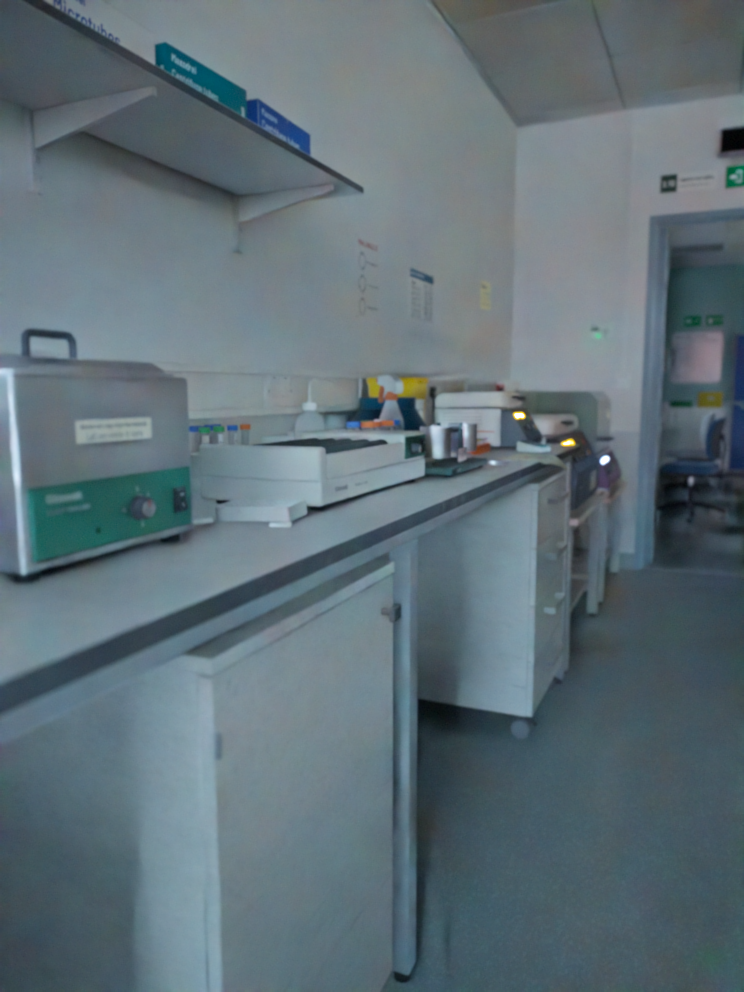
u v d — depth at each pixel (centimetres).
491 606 237.4
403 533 126.4
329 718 104.9
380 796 123.8
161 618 65.9
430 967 145.9
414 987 141.0
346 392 255.0
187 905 84.0
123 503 87.1
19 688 52.5
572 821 195.2
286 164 172.4
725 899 165.1
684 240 821.4
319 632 100.7
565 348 472.4
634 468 464.6
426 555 244.2
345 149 257.7
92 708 86.1
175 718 81.3
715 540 561.8
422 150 323.2
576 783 214.2
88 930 91.1
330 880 108.0
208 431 147.5
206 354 193.2
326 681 103.4
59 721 88.6
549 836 188.7
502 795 207.9
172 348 181.0
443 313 359.4
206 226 190.4
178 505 95.2
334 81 248.0
